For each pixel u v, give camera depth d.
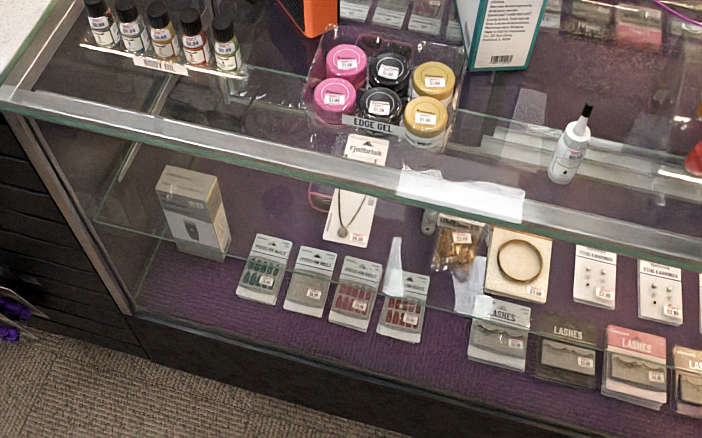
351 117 0.704
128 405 1.521
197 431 1.490
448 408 1.197
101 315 1.312
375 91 0.735
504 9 0.721
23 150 0.876
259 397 1.530
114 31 0.786
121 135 0.756
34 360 1.577
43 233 1.070
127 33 0.763
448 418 1.238
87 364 1.572
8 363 1.573
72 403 1.523
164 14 0.738
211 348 1.287
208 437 1.483
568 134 0.657
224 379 1.422
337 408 1.369
